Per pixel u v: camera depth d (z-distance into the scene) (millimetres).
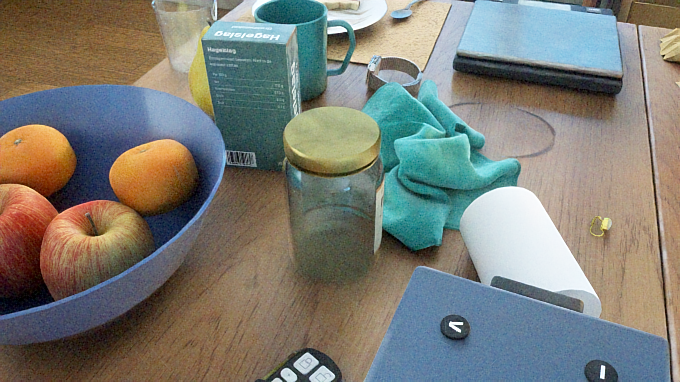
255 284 434
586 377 256
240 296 425
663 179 532
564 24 738
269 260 454
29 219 379
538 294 300
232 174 543
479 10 776
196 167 423
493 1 833
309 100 652
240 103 502
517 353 267
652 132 596
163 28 2679
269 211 500
